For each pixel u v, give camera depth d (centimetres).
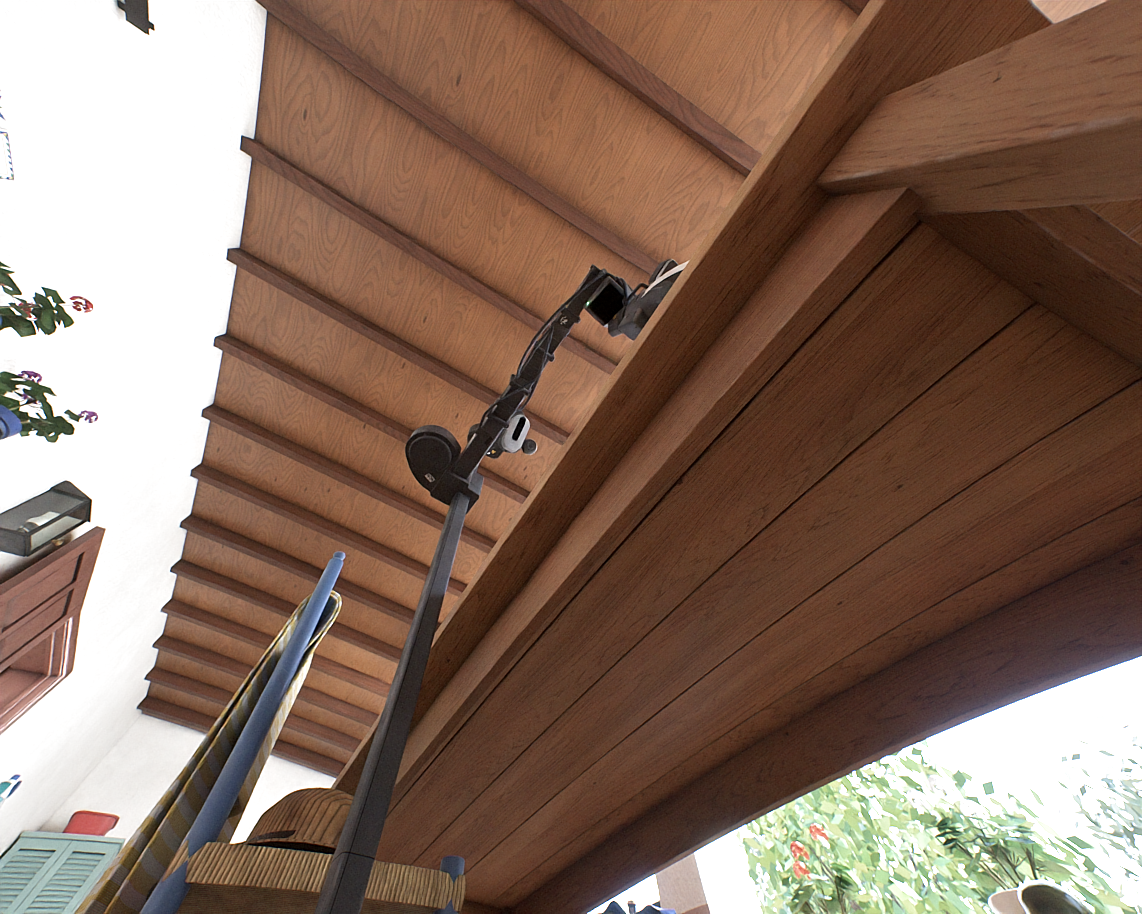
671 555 68.0
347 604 385.7
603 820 116.2
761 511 63.0
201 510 349.4
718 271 46.3
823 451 57.6
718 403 43.9
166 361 238.5
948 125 30.8
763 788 90.4
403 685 59.4
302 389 277.4
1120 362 51.3
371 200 230.8
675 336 49.9
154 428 256.8
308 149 223.7
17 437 184.1
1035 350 50.5
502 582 71.9
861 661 79.9
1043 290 44.9
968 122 29.4
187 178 198.1
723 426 55.9
